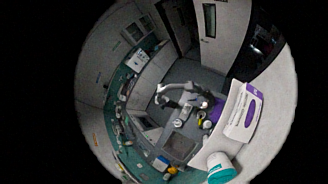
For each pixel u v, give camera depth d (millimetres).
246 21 224
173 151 679
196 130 661
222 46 926
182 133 681
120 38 668
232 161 121
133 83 1222
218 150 183
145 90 1613
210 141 212
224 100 685
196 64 2079
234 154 143
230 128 172
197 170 263
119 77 1142
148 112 1894
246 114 164
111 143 319
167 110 1776
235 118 178
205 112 711
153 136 959
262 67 189
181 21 1263
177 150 735
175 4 653
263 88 178
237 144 164
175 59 2229
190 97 815
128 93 1169
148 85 1652
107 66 695
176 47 1820
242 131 141
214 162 117
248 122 150
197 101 778
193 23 1974
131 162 311
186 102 805
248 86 188
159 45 1512
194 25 2025
